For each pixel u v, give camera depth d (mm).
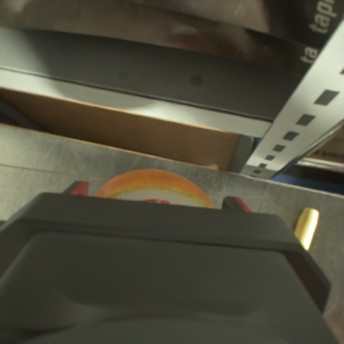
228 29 235
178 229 108
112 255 94
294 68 239
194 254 100
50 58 274
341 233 361
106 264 89
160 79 265
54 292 76
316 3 201
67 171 390
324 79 174
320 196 369
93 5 244
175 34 241
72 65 272
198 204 164
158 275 88
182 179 170
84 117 523
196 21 235
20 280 79
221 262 97
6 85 313
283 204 370
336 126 486
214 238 107
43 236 98
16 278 79
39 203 113
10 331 66
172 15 236
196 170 382
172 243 104
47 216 105
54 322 68
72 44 275
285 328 75
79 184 177
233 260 99
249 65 263
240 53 240
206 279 89
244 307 79
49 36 278
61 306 72
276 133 269
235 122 272
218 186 377
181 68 266
